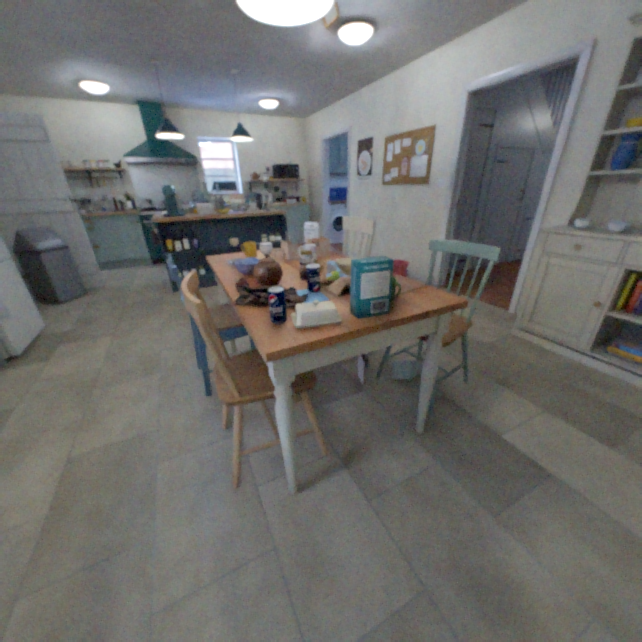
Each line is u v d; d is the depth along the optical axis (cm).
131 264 497.0
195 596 91.6
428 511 113.7
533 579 93.5
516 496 118.3
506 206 416.0
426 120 328.8
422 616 86.1
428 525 109.0
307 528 109.1
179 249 353.2
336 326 95.8
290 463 112.0
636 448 137.9
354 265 95.7
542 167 418.8
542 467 130.2
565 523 108.5
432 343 125.6
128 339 253.3
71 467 136.1
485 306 301.2
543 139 396.8
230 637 83.1
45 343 250.3
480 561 98.3
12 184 322.0
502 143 365.3
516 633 82.4
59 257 334.0
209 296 350.9
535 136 388.6
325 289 130.1
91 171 467.8
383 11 232.3
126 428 157.7
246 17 235.4
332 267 132.9
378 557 100.1
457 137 297.8
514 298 280.2
